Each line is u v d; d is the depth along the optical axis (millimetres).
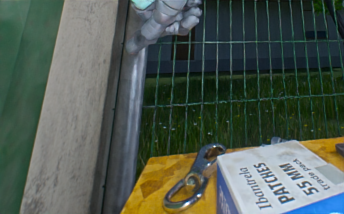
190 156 272
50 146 366
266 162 165
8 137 196
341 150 264
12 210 202
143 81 605
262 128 2206
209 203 188
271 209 117
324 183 138
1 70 189
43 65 235
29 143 219
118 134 536
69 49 409
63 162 401
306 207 118
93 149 508
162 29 196
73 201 435
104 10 544
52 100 368
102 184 558
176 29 228
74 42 424
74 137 432
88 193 491
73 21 420
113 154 525
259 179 144
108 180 515
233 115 2469
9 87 195
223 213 147
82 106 458
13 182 202
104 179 568
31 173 327
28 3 214
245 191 132
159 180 223
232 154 179
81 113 455
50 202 369
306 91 3615
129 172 530
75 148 437
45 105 352
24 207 316
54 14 250
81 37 448
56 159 381
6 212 196
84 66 461
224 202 147
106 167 578
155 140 1905
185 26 228
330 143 301
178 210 168
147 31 192
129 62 581
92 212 511
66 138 407
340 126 2347
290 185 137
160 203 190
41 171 347
